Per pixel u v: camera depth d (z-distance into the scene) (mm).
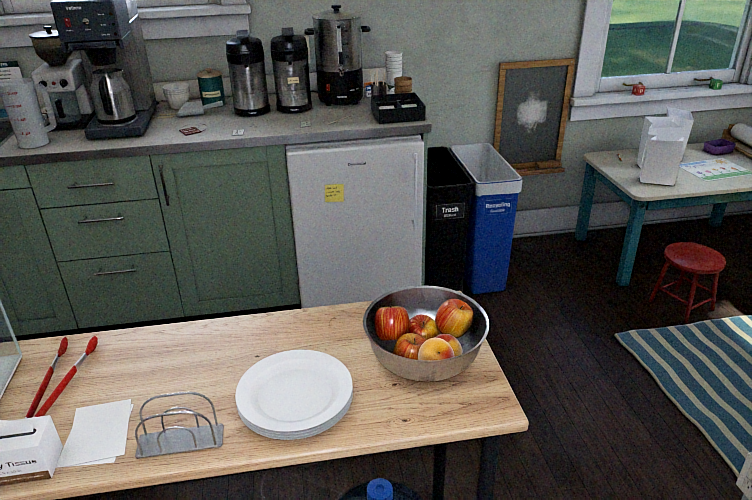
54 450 1053
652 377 2443
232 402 1178
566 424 2240
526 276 3103
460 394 1182
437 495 1763
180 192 2421
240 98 2512
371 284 2716
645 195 2742
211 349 1318
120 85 2312
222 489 2030
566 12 2889
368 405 1162
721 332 2666
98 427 1128
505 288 2993
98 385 1229
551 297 2938
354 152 2396
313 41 2770
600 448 2140
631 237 2856
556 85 3052
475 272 2908
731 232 3443
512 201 2736
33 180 2296
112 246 2480
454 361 1129
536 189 3342
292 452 1069
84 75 2504
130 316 2655
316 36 2531
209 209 2476
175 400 1187
